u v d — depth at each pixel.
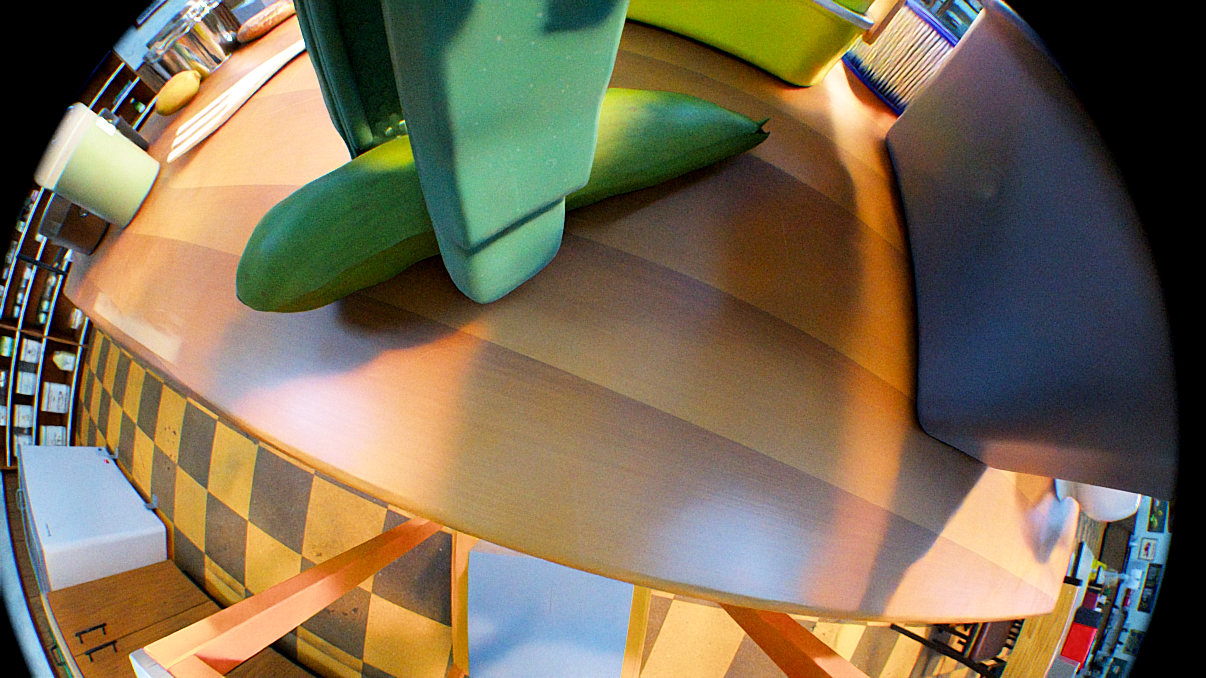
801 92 0.108
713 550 0.097
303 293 0.068
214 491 0.981
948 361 0.082
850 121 0.108
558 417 0.098
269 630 0.191
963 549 0.101
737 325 0.100
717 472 0.098
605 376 0.098
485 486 0.096
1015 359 0.051
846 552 0.099
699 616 1.027
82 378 0.923
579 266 0.099
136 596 0.537
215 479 0.983
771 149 0.104
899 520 0.100
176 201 0.095
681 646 1.021
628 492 0.097
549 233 0.075
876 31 0.053
